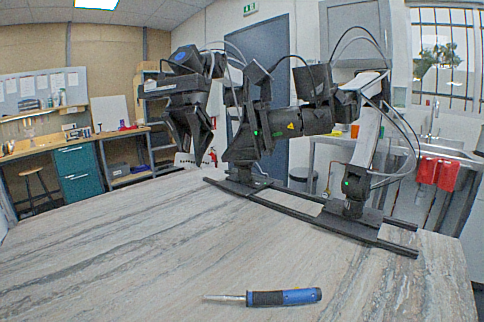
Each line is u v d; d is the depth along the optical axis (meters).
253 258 0.447
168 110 0.342
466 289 0.243
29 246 0.367
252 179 0.854
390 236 0.479
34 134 1.600
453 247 0.374
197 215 0.641
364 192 0.482
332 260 0.423
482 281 0.660
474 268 0.708
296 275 0.389
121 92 2.698
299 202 0.722
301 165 2.013
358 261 0.408
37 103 1.618
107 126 2.545
